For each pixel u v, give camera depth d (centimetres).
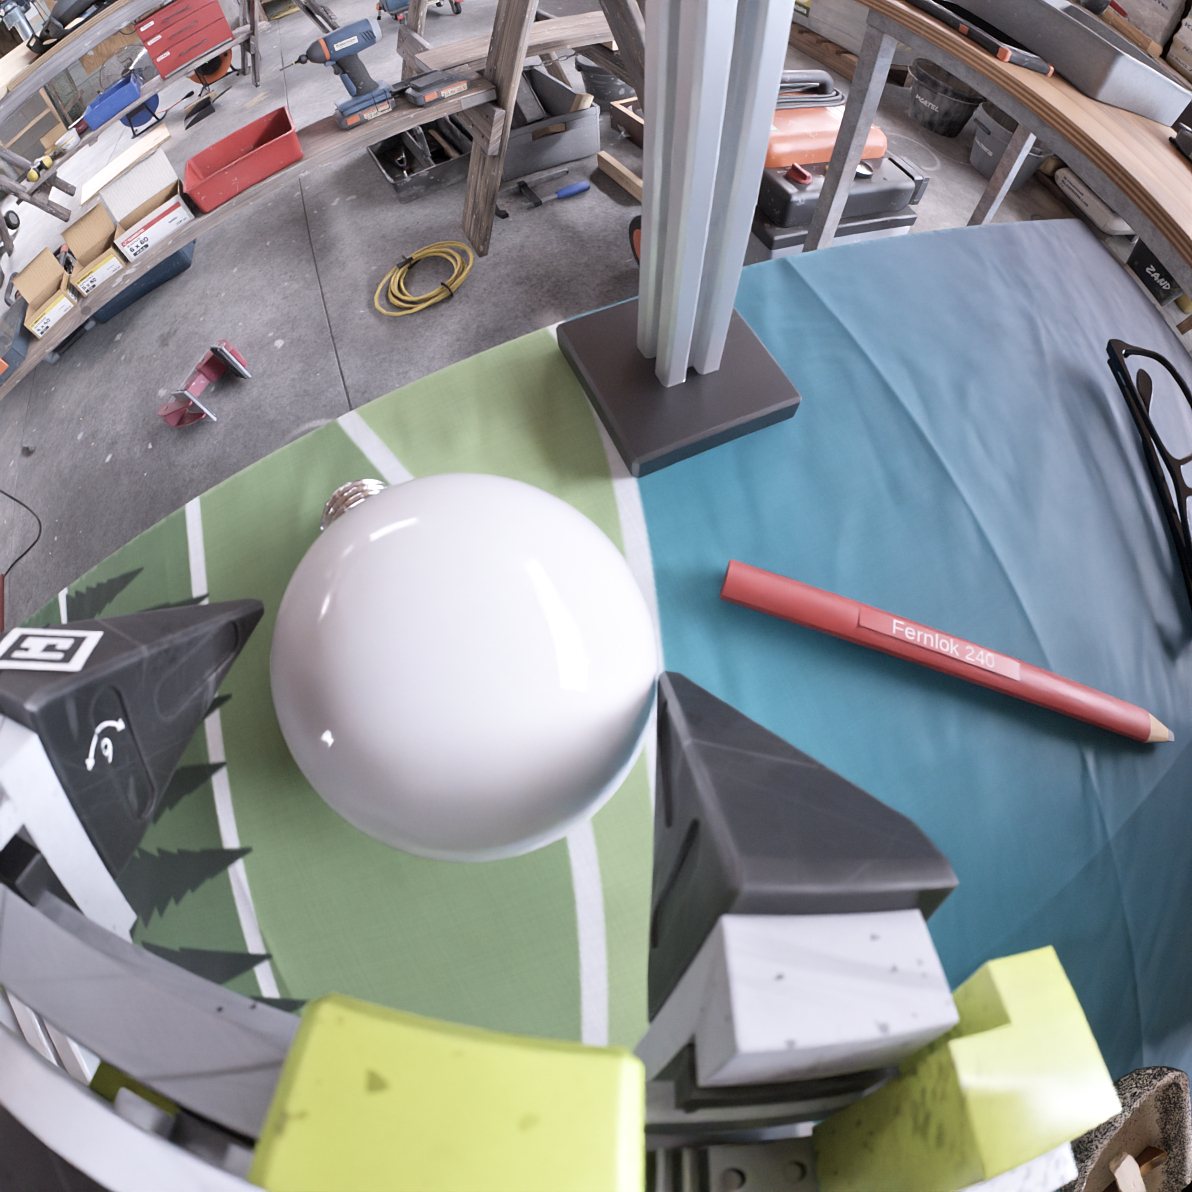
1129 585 15.2
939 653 14.3
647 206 11.5
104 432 114.2
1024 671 14.0
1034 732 14.2
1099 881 12.4
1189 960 10.3
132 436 112.5
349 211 129.7
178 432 111.0
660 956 6.1
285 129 80.8
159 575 17.1
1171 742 13.3
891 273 19.4
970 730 14.4
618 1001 12.9
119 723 6.1
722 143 9.0
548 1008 12.9
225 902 13.9
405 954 13.5
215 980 13.1
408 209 127.4
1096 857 12.6
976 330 18.5
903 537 16.2
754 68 7.0
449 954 13.5
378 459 17.8
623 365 16.9
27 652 5.2
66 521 107.3
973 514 16.3
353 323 115.6
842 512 16.5
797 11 143.9
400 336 113.2
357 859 14.3
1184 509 14.0
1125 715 13.2
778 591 15.1
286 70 181.7
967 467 16.8
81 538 105.3
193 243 133.0
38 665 5.0
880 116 140.3
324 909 13.9
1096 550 15.7
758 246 76.9
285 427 108.4
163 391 115.7
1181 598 14.8
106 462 111.1
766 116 8.1
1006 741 14.2
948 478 16.7
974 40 23.3
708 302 13.8
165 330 122.9
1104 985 11.0
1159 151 21.0
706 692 9.6
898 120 140.0
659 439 16.1
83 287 72.0
